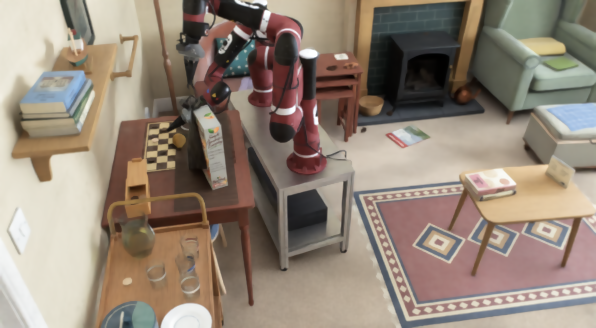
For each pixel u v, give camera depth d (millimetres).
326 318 2455
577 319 2441
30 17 1461
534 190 2578
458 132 3795
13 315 1154
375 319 2449
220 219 2123
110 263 1846
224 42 2411
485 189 2484
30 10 1467
